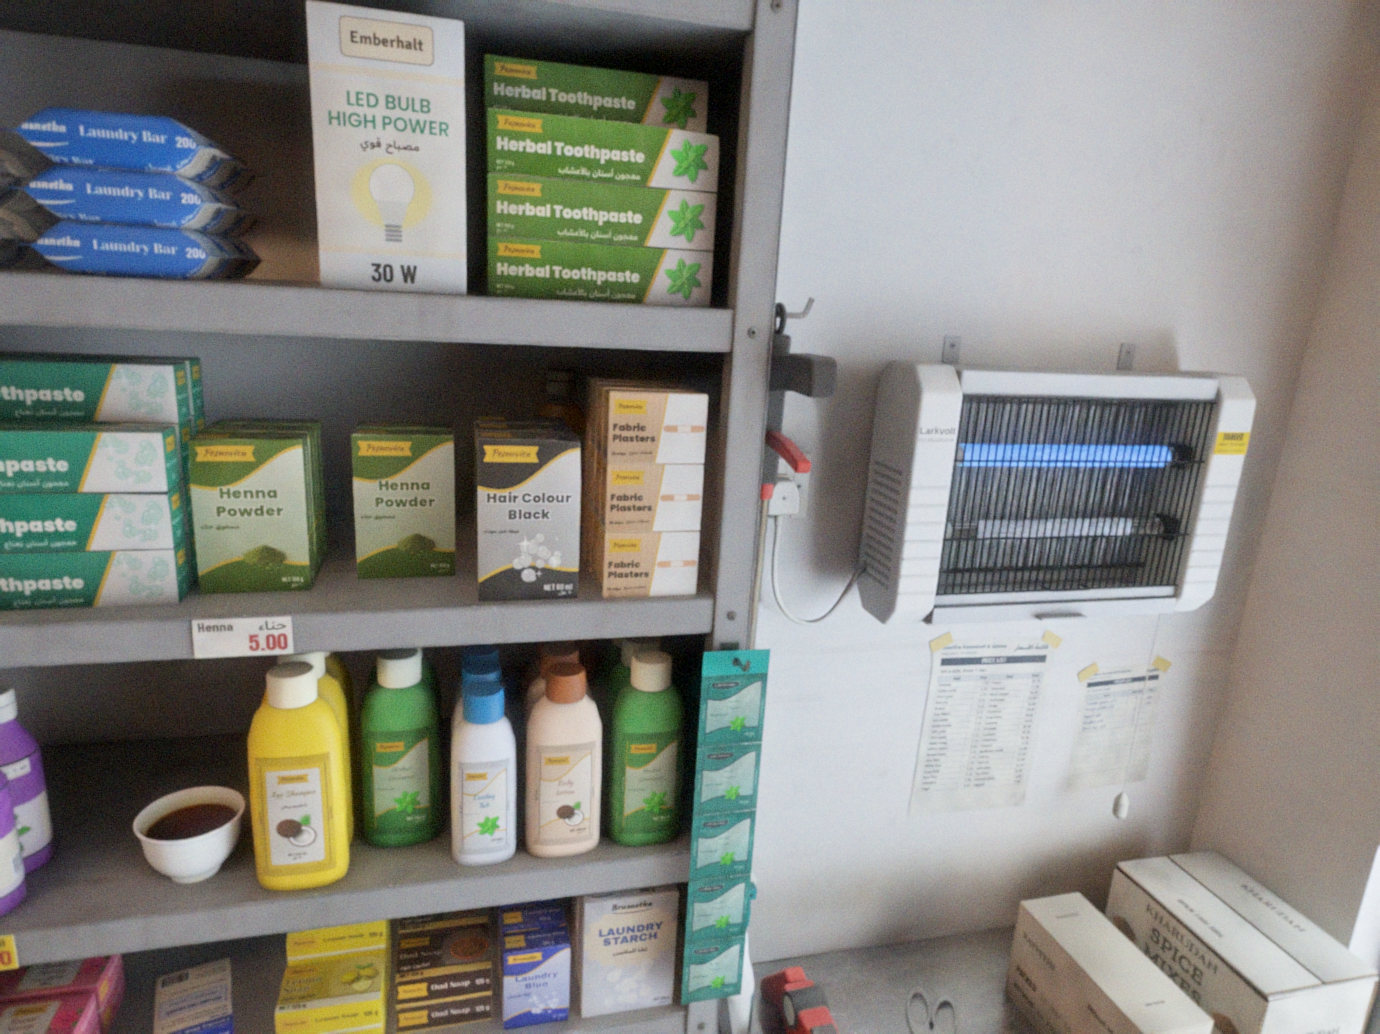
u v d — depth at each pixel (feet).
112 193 1.943
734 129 2.649
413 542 2.540
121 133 1.917
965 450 3.391
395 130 2.059
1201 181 3.765
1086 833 4.612
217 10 2.261
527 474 2.345
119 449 2.142
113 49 2.695
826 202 3.378
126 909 2.383
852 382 3.602
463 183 2.128
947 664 4.095
